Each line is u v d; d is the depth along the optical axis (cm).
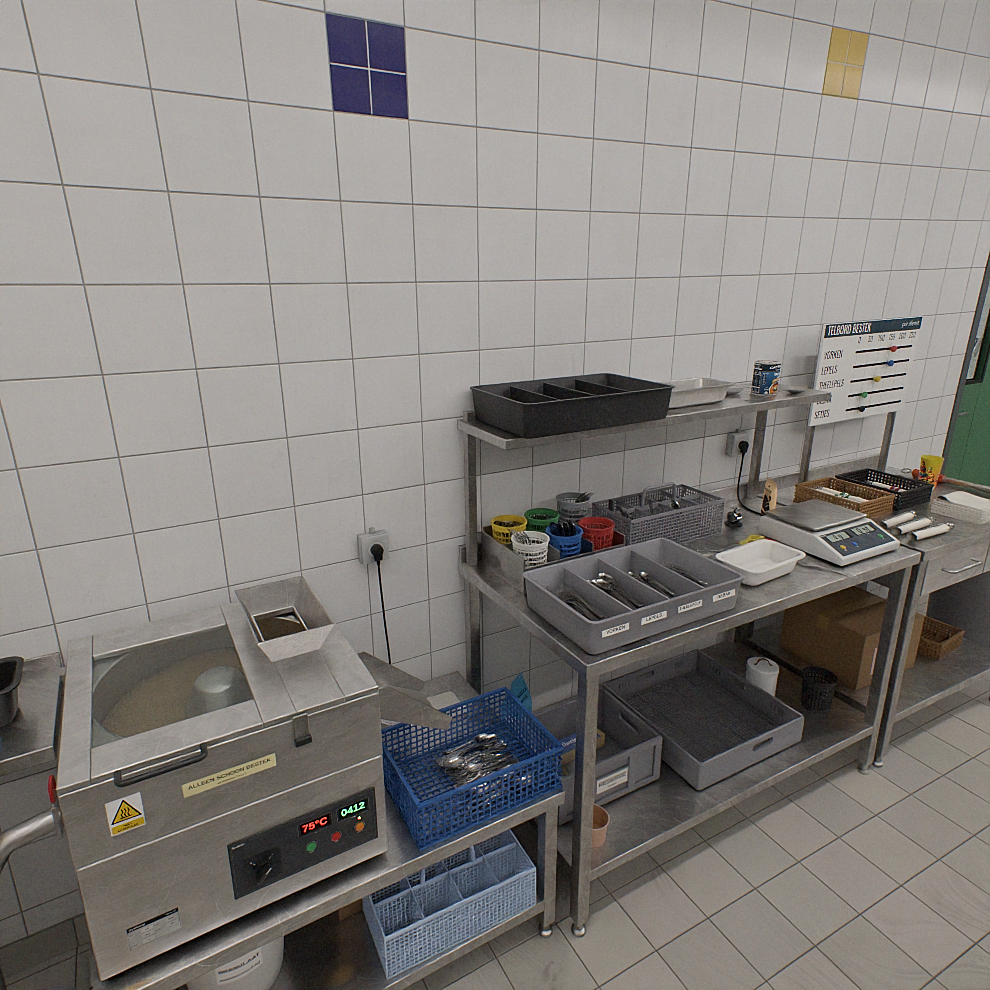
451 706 191.7
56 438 157.4
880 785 249.6
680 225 228.9
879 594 361.2
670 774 223.3
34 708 153.4
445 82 178.2
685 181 224.9
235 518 182.3
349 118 169.2
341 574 202.4
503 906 181.4
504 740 196.4
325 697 140.7
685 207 228.2
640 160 214.1
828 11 234.6
